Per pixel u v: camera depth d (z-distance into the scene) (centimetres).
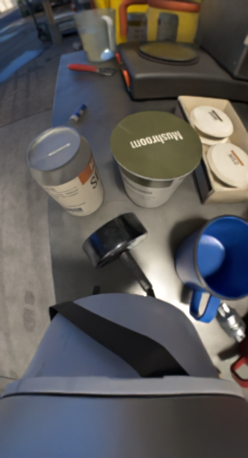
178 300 21.5
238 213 23.5
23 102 159.7
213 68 23.4
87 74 34.3
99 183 20.2
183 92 27.0
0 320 105.6
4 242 119.1
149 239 23.6
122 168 16.3
